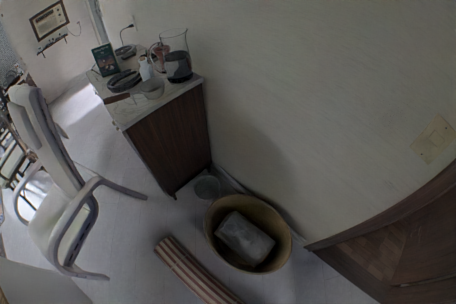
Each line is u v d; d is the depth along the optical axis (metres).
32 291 0.400
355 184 0.501
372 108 0.341
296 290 0.902
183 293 0.922
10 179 0.871
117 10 1.047
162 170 0.965
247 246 0.940
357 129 0.405
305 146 0.595
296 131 0.588
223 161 1.233
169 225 1.202
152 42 0.957
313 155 0.589
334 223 0.697
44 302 0.410
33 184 1.341
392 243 0.964
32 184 1.340
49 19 1.443
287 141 0.652
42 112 0.501
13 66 1.311
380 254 0.938
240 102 0.723
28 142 0.527
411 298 0.458
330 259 0.998
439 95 0.185
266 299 0.886
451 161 0.200
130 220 1.213
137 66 0.864
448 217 0.553
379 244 0.989
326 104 0.442
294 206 0.883
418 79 0.214
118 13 1.067
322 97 0.439
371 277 0.848
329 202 0.653
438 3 0.089
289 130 0.611
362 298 0.765
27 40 1.362
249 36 0.488
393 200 0.397
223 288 0.859
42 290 0.483
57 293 0.579
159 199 1.318
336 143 0.485
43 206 0.811
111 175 1.438
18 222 1.052
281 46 0.436
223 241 1.032
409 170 0.319
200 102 0.871
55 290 0.589
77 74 2.381
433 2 0.097
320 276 0.937
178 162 1.032
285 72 0.482
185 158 1.060
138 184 1.391
